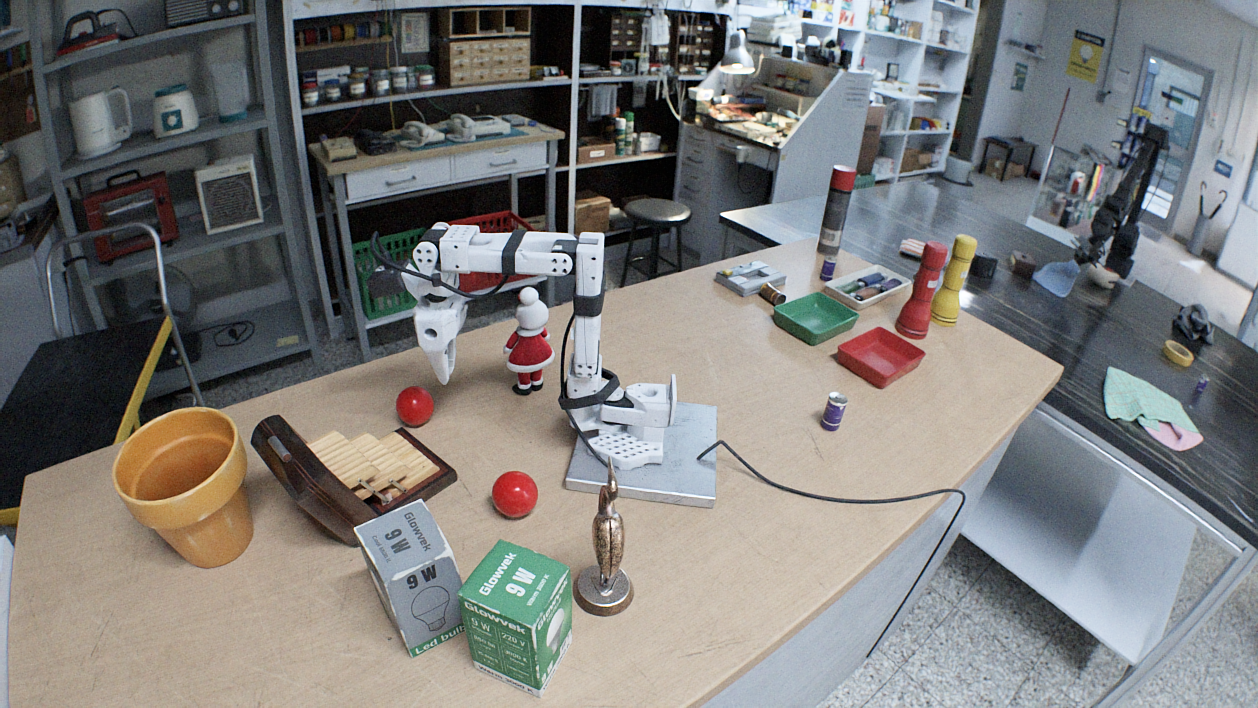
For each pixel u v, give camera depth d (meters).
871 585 0.828
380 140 1.885
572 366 0.663
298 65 2.053
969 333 1.042
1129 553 1.346
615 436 0.700
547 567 0.442
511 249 0.572
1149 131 1.450
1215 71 4.211
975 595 1.533
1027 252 1.854
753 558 0.600
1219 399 1.131
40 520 0.510
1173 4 4.334
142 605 0.462
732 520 0.644
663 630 0.524
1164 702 1.121
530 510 0.618
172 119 1.553
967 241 0.975
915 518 0.651
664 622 0.531
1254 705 0.987
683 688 0.474
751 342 0.961
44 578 0.448
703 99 2.956
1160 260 4.522
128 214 1.691
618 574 0.561
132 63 1.635
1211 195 4.761
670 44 2.889
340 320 2.504
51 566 0.464
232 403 2.054
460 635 0.502
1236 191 4.461
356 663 0.463
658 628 0.525
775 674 0.742
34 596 0.425
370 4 1.913
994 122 6.036
